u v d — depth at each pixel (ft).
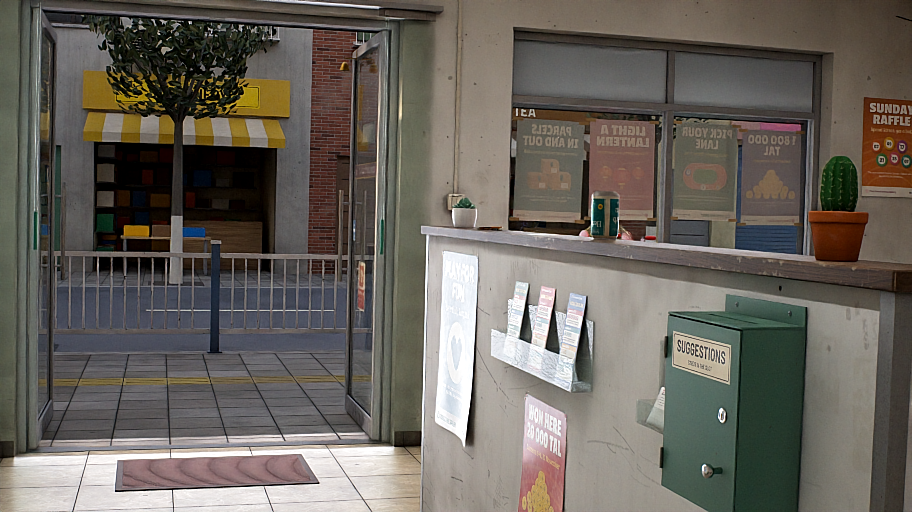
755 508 5.280
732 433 5.264
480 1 18.675
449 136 18.645
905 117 21.121
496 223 18.950
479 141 18.793
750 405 5.243
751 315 5.785
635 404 7.223
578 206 19.839
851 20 20.689
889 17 20.921
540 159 19.597
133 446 17.959
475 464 10.808
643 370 7.112
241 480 15.949
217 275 29.546
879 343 4.761
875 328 4.797
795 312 5.381
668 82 20.103
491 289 10.374
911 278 4.608
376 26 18.506
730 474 5.274
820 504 5.174
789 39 20.340
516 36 19.258
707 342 5.520
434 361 12.454
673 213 20.363
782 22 20.282
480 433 10.657
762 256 5.723
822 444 5.170
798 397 5.314
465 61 18.655
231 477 16.115
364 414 19.647
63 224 19.990
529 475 9.177
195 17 17.831
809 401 5.283
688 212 20.447
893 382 4.682
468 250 11.159
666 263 6.679
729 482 5.282
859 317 4.911
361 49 20.461
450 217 18.720
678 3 19.683
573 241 8.172
